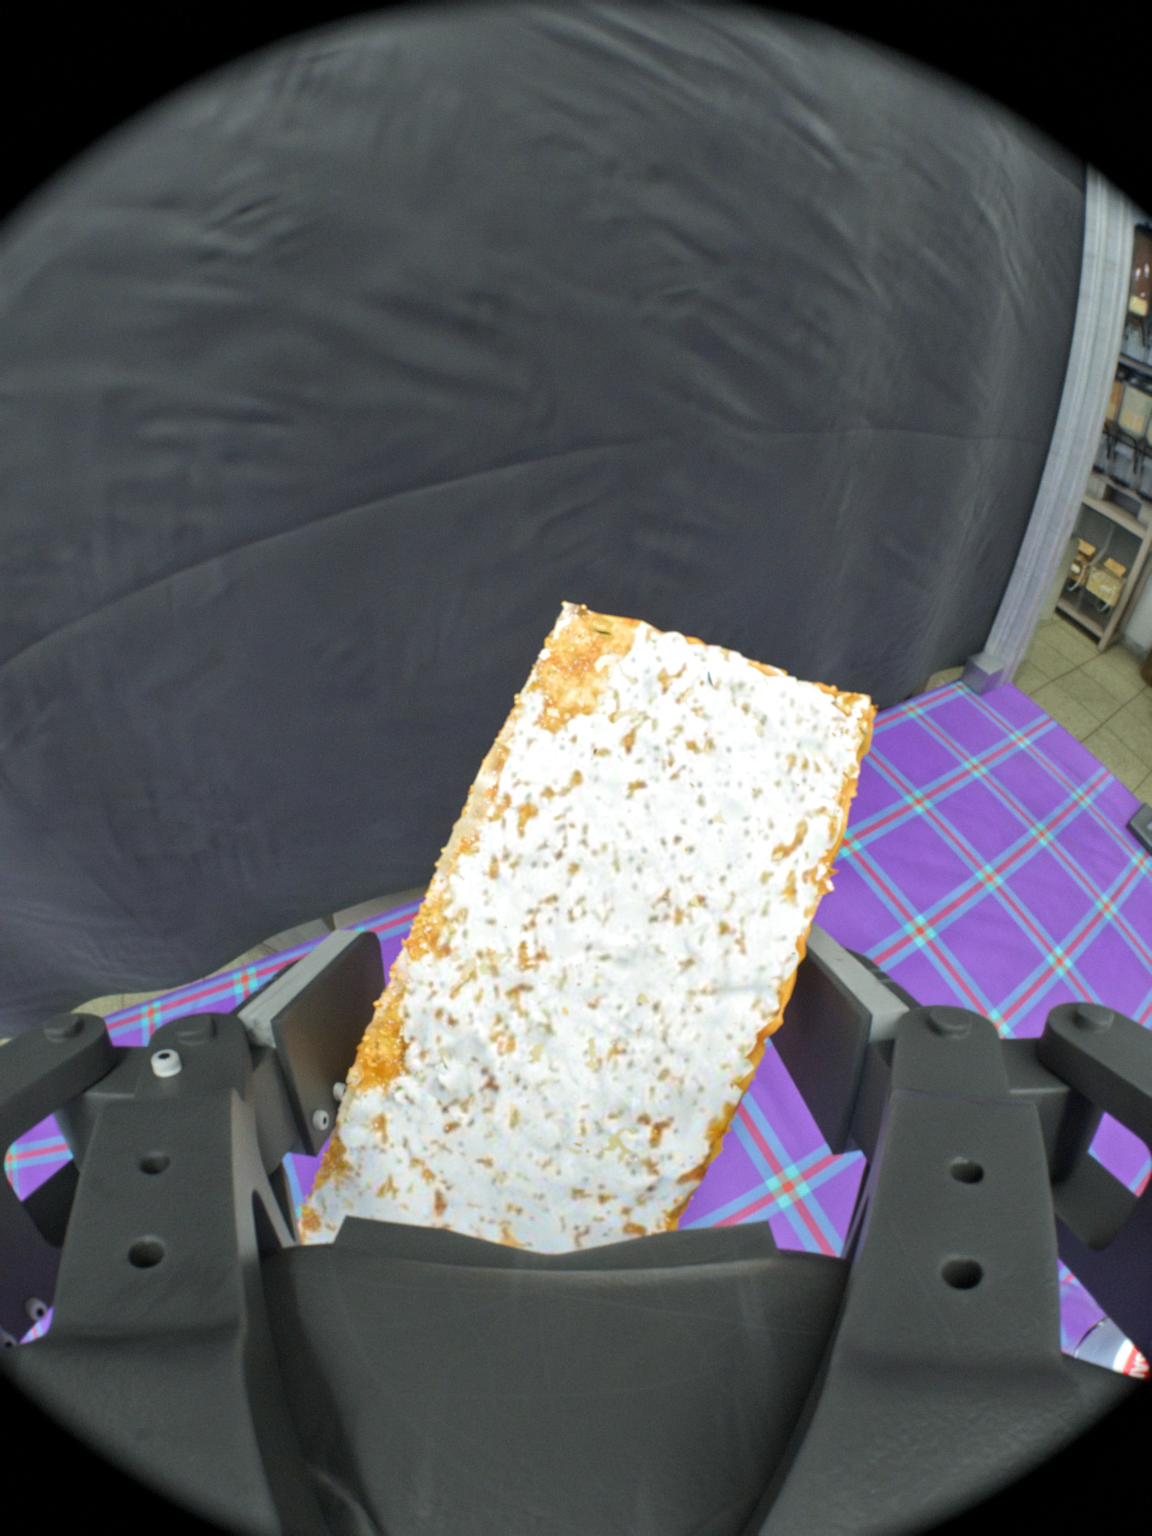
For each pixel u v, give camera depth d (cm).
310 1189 30.8
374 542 26.8
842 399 30.8
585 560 33.8
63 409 14.8
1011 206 20.1
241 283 15.0
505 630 34.1
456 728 37.6
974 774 51.5
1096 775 50.2
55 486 16.9
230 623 26.2
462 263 18.6
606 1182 6.8
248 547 23.9
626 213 19.2
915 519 41.5
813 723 8.0
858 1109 6.1
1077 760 51.9
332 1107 7.2
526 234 18.7
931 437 35.7
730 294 24.1
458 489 26.8
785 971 7.3
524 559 31.5
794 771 7.9
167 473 19.6
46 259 9.4
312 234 14.9
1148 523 166.6
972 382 32.1
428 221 16.5
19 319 10.6
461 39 9.3
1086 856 43.5
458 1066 7.4
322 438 21.9
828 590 43.5
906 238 23.0
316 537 25.0
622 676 8.6
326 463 22.8
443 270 18.5
